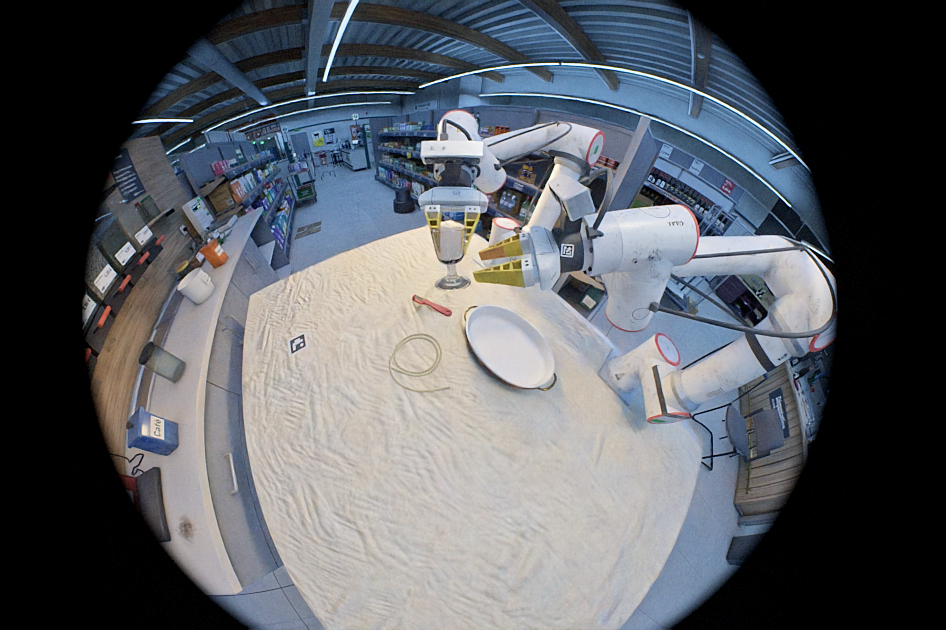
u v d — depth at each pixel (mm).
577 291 1894
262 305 611
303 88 3331
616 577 157
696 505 553
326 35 1278
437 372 532
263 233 1441
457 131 246
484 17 1297
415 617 131
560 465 381
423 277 786
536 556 238
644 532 223
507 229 676
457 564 230
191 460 172
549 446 414
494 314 636
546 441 422
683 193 2021
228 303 618
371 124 3435
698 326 2012
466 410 469
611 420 453
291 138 5782
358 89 5365
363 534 250
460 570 221
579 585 168
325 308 637
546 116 1341
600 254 170
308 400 426
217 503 166
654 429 421
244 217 1146
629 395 491
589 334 666
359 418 423
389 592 168
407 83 5221
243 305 748
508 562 233
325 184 4714
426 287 749
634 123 3192
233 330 605
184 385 282
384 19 1067
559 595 160
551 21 914
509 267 225
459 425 443
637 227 144
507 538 271
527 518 301
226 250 784
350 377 490
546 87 3466
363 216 2988
